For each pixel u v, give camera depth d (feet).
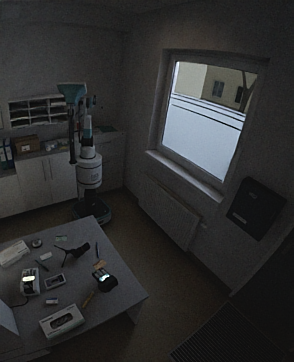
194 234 6.394
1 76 5.242
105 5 5.053
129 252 7.031
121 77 8.128
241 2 3.039
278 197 3.906
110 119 9.383
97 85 7.962
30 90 6.288
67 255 3.876
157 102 6.881
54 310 2.773
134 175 9.216
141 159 8.383
